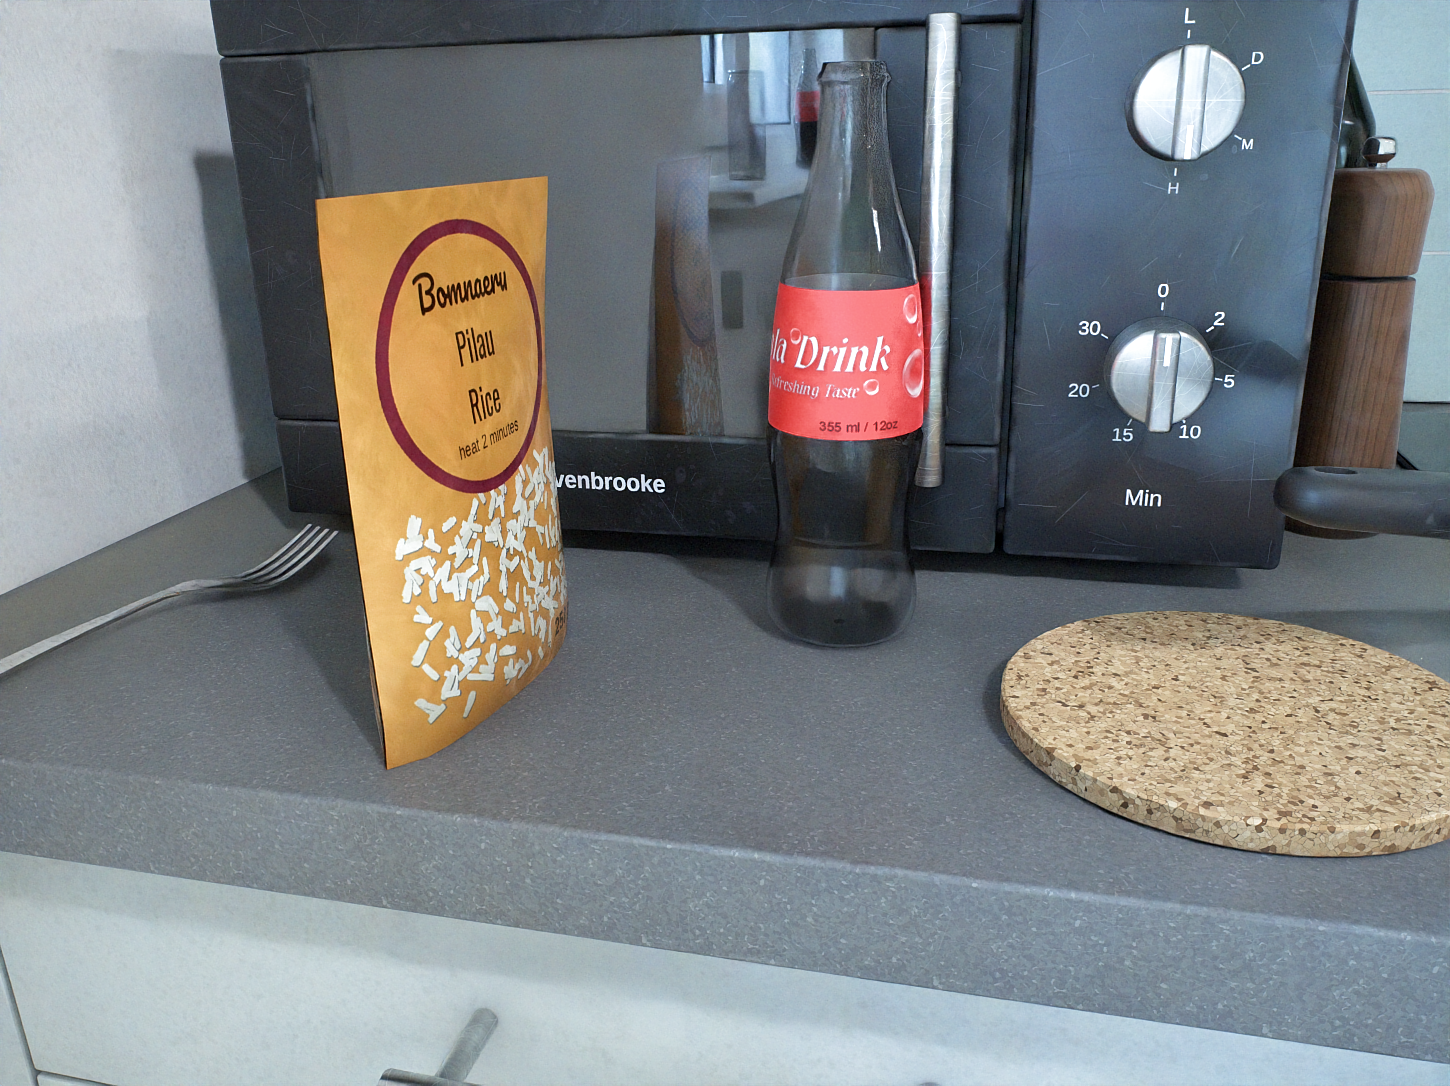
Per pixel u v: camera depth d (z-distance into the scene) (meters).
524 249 0.420
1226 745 0.357
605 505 0.545
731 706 0.412
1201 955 0.305
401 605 0.364
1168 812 0.329
